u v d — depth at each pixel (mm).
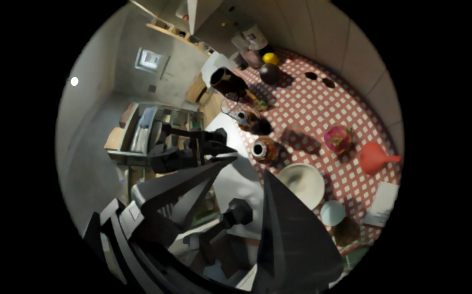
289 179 233
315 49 116
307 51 154
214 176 82
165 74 1608
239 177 545
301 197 189
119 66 653
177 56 1349
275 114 299
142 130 1130
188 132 533
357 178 81
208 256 108
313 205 134
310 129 209
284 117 274
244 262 910
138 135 1001
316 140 194
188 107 2613
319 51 109
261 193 426
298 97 236
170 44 1007
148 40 649
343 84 107
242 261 946
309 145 209
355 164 93
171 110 1920
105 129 738
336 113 144
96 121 556
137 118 1416
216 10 162
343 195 103
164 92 2035
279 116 288
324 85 161
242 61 373
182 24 194
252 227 413
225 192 614
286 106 269
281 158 271
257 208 423
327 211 108
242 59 365
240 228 469
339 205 88
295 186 216
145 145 1040
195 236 146
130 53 621
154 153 163
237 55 336
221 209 622
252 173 485
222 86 313
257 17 141
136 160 1063
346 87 101
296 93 240
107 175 579
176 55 1315
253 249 913
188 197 62
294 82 242
